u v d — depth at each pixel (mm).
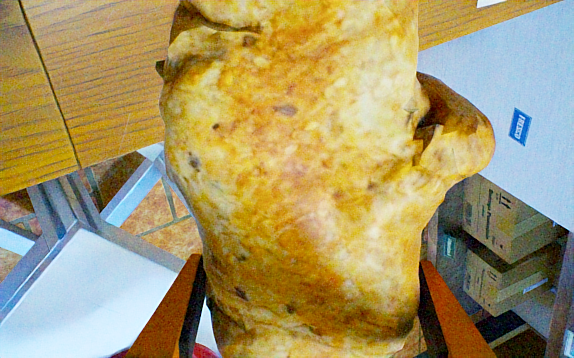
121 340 655
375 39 112
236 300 130
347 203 122
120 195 1298
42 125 347
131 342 663
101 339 642
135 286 630
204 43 112
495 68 1261
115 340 651
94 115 359
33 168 357
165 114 116
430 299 141
